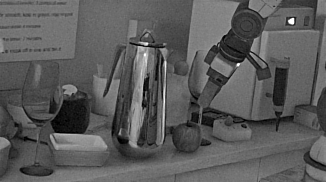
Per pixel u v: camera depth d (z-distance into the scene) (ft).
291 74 7.496
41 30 6.909
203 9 7.660
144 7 7.715
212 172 6.365
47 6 6.895
